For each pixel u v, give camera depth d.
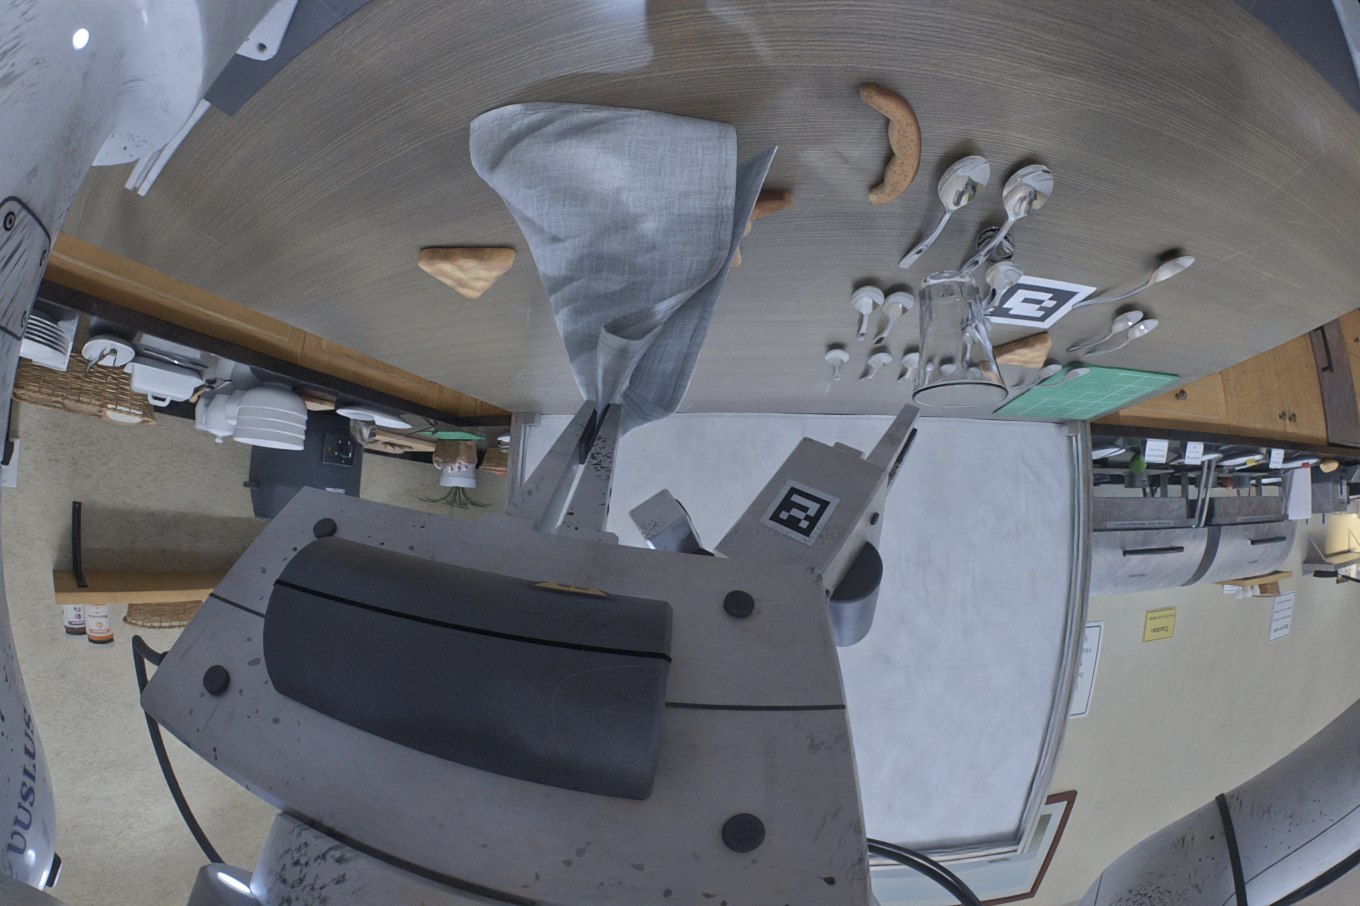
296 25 0.080
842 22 0.122
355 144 0.183
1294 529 0.592
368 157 0.197
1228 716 0.922
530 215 0.187
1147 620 1.200
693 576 0.094
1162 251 0.188
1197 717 1.008
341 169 0.201
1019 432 0.743
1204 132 0.083
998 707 0.689
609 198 0.182
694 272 0.190
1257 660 0.902
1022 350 0.397
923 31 0.115
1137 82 0.086
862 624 0.216
